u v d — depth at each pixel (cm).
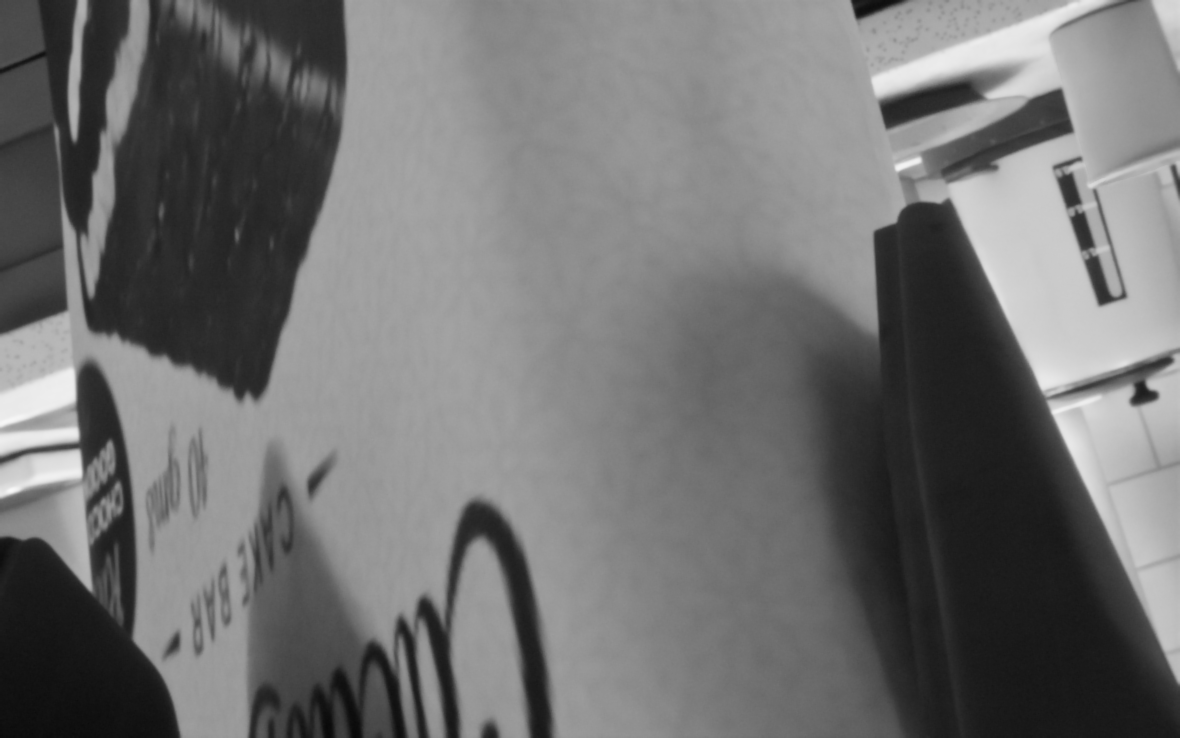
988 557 6.5
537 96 8.6
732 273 8.5
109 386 12.9
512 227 8.4
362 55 9.5
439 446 8.6
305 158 10.1
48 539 183.7
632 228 8.4
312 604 9.7
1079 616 6.2
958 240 8.0
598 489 8.1
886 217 9.2
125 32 12.6
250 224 10.7
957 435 7.0
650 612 7.9
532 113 8.6
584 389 8.2
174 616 11.7
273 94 10.6
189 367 11.7
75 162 13.7
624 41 8.9
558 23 8.7
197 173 11.5
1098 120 125.9
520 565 8.2
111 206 12.8
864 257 8.9
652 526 8.0
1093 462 191.4
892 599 8.0
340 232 9.6
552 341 8.3
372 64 9.4
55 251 139.8
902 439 7.2
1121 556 191.0
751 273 8.5
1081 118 127.1
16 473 170.2
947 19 123.2
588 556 8.0
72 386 144.0
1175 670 182.1
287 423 10.1
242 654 10.7
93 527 13.1
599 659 7.9
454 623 8.5
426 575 8.7
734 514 8.0
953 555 6.6
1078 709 5.9
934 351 7.4
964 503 6.8
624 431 8.1
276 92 10.5
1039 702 6.0
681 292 8.4
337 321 9.6
